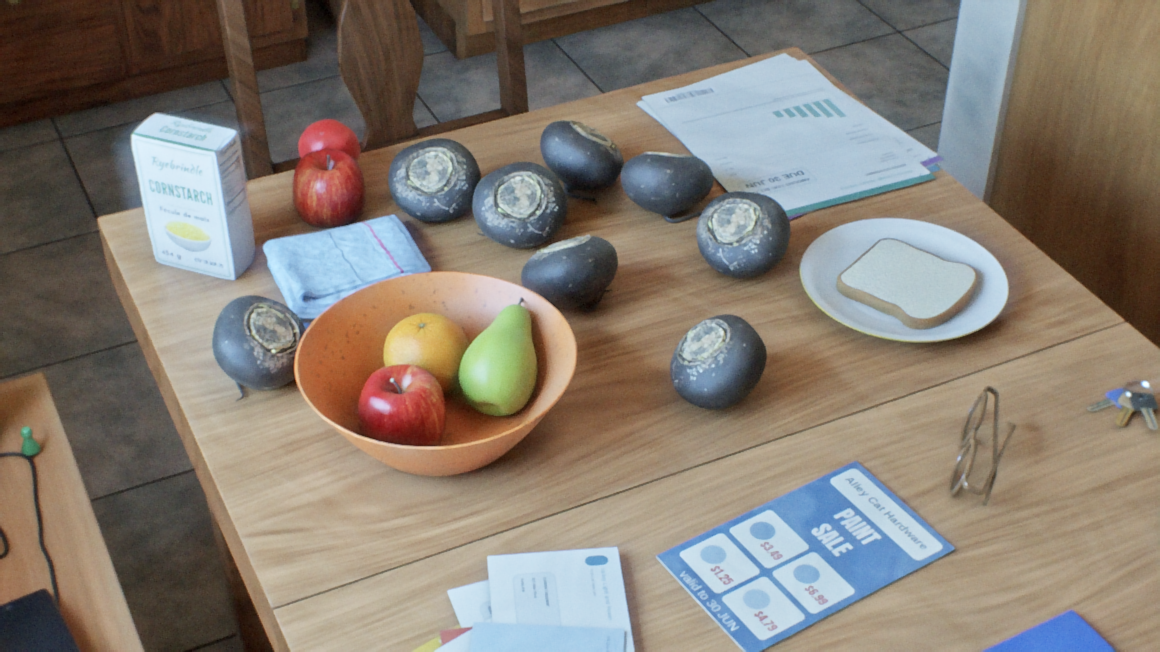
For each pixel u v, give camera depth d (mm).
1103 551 1359
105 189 3128
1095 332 1587
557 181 1682
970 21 2415
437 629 1294
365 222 1685
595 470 1435
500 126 1876
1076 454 1451
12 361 2730
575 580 1322
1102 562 1350
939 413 1493
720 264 1625
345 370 1475
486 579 1335
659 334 1582
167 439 2581
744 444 1461
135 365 2722
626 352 1561
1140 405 1491
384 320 1507
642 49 3547
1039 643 1276
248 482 1423
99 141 3260
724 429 1476
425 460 1358
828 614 1304
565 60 3511
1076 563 1349
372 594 1323
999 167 2469
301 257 1628
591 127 1774
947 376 1533
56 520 1795
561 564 1336
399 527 1381
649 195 1689
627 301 1622
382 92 2140
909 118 3327
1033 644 1275
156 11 3255
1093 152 2266
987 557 1354
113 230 1716
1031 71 2340
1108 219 2276
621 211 1743
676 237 1707
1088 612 1308
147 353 1640
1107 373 1537
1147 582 1333
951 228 1719
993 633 1291
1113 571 1342
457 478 1427
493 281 1509
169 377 1532
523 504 1402
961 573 1340
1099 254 2313
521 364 1434
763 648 1277
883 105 3366
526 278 1575
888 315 1594
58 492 1829
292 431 1474
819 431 1474
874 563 1346
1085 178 2296
